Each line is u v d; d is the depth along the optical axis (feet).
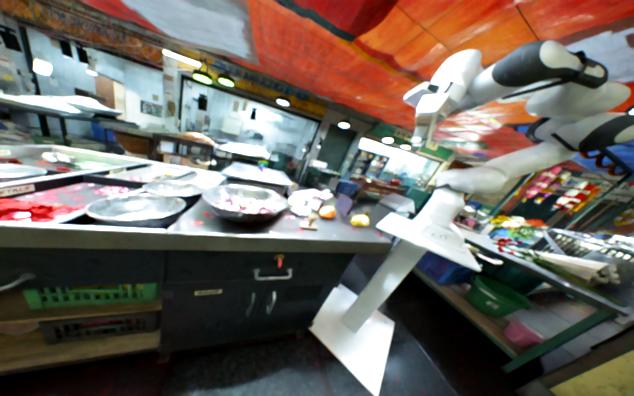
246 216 1.408
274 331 2.345
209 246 1.346
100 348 1.819
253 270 1.656
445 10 3.543
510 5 3.189
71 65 11.254
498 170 1.727
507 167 1.756
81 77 11.993
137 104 16.313
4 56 8.684
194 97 13.717
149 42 8.113
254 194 2.113
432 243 2.030
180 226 1.302
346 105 11.725
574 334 2.489
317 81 8.760
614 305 2.321
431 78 5.837
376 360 2.641
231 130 18.529
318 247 1.682
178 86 11.173
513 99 5.926
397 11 3.814
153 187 1.897
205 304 1.723
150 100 16.414
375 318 3.388
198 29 6.088
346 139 16.212
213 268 1.518
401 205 6.834
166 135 8.538
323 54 6.026
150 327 1.993
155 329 2.043
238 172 2.295
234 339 2.181
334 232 1.875
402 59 5.189
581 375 2.267
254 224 1.616
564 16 3.157
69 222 1.134
